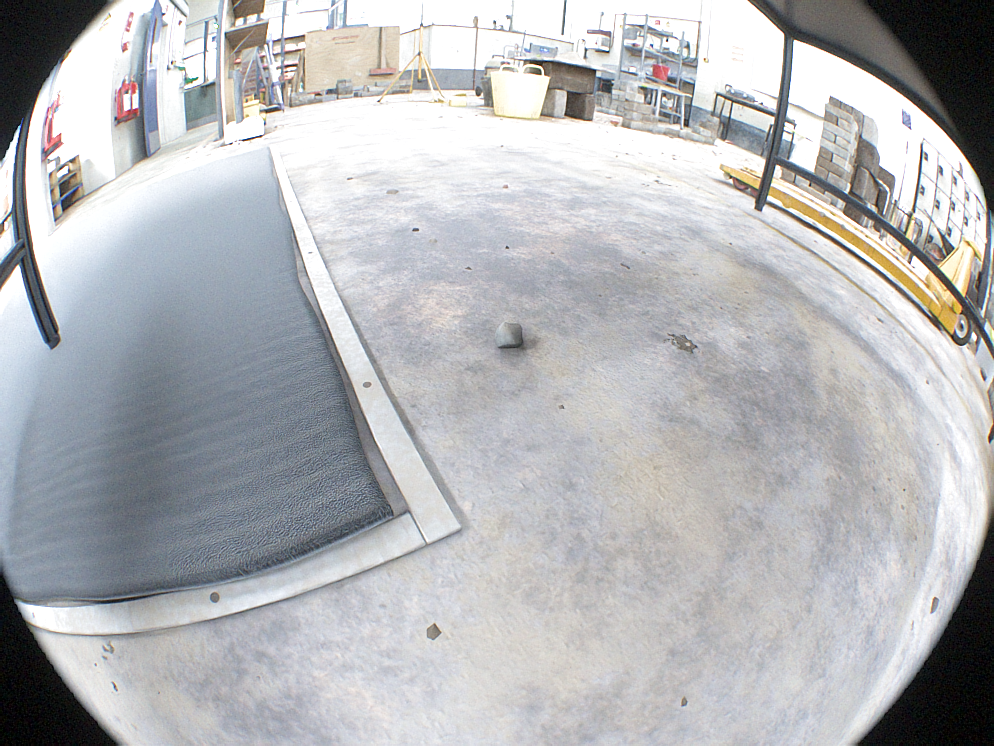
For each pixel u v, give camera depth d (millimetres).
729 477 284
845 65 2200
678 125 5073
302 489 247
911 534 202
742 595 206
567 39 6546
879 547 206
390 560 227
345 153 1127
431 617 202
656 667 176
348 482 254
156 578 168
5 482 142
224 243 562
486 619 203
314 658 171
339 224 627
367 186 807
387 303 443
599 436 315
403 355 376
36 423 230
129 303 424
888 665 96
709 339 434
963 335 598
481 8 8056
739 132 4556
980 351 581
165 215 736
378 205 703
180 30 2802
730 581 215
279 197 749
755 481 280
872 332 523
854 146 1331
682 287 529
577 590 218
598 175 1020
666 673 171
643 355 400
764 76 3624
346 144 1270
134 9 865
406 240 578
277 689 150
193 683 131
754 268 634
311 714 142
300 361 345
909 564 175
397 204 708
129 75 1601
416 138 1338
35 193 718
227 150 1517
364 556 222
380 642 186
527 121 2021
